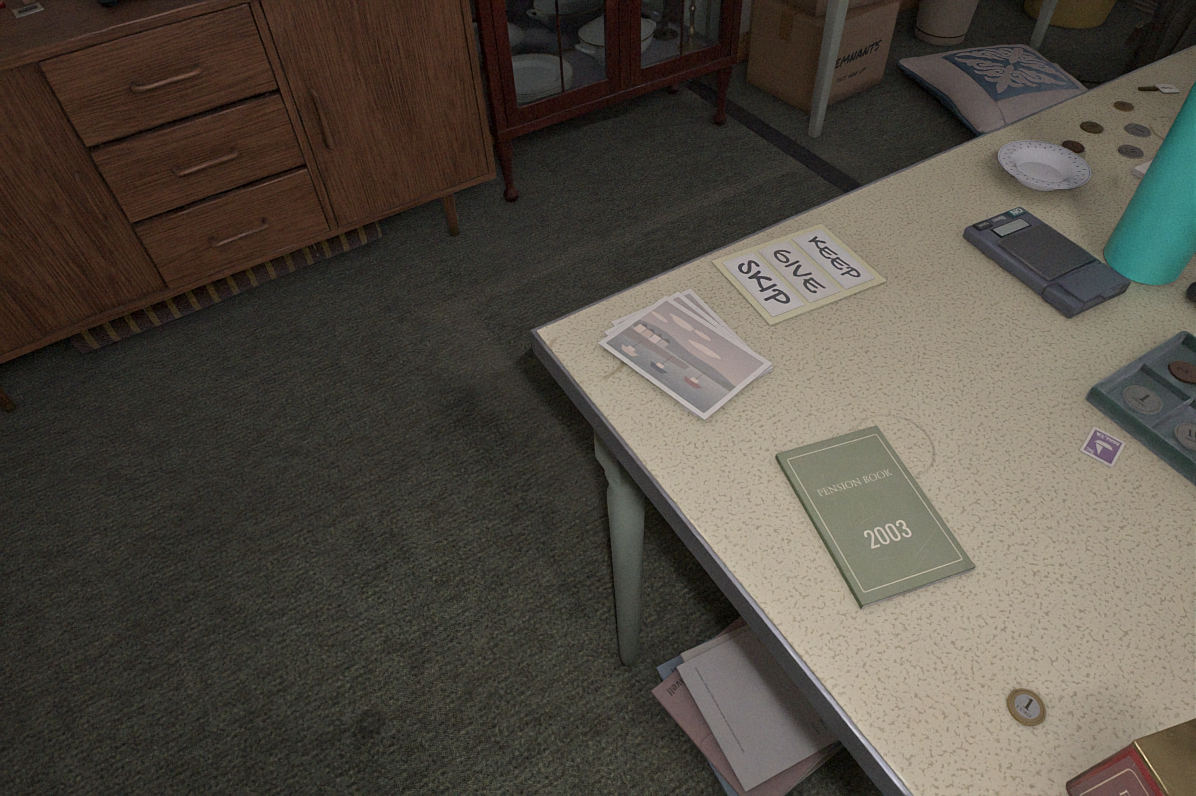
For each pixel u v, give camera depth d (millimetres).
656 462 587
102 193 1443
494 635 1280
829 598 506
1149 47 2242
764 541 537
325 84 1531
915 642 483
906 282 716
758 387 634
